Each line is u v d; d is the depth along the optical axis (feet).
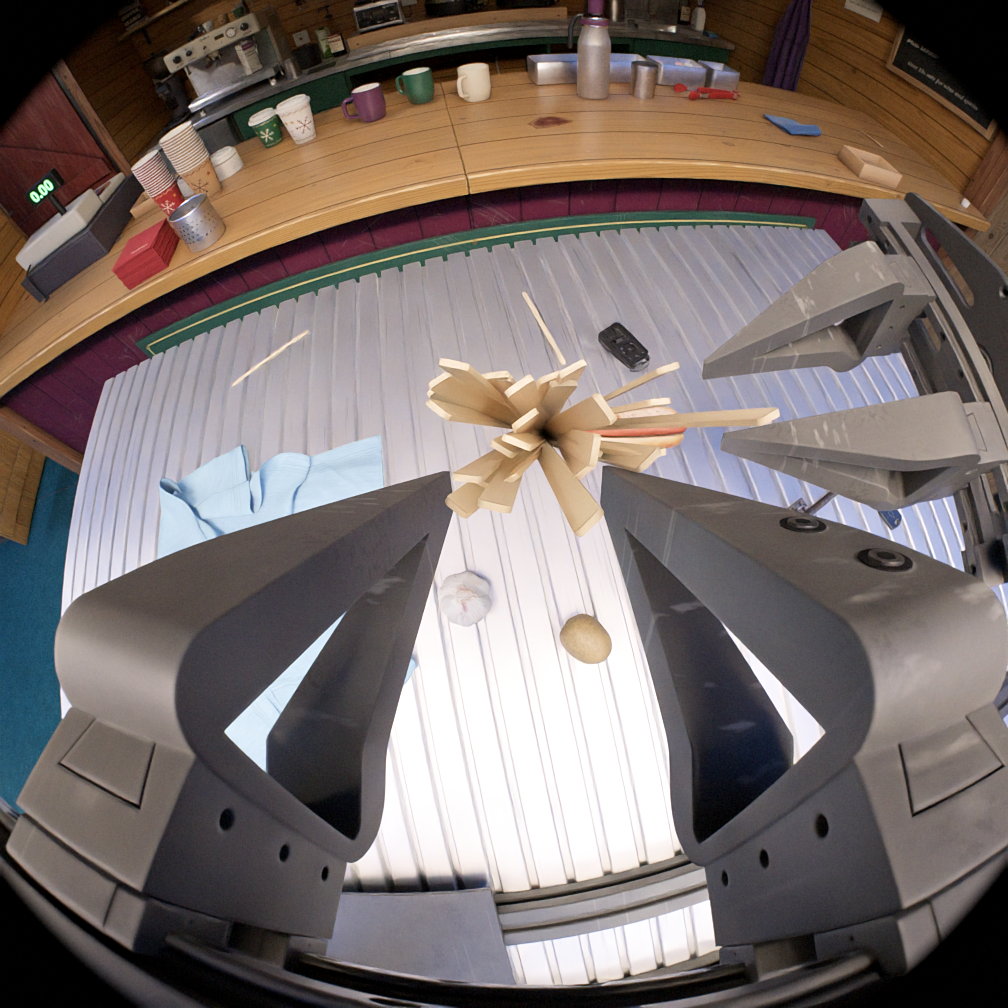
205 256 2.128
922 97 2.002
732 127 2.325
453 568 1.411
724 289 1.779
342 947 0.832
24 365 2.164
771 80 4.015
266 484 1.576
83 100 2.855
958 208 2.051
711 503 0.187
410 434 1.607
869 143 2.419
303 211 2.146
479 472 0.291
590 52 2.133
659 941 0.913
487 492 0.263
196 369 1.890
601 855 1.067
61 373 2.779
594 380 1.633
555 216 2.792
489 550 1.423
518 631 1.359
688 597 0.225
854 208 2.592
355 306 1.932
